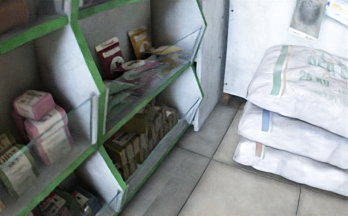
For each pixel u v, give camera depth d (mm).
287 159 754
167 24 857
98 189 661
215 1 874
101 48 681
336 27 767
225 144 999
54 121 429
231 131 1071
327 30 799
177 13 814
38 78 508
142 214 716
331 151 634
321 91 582
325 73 633
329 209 656
